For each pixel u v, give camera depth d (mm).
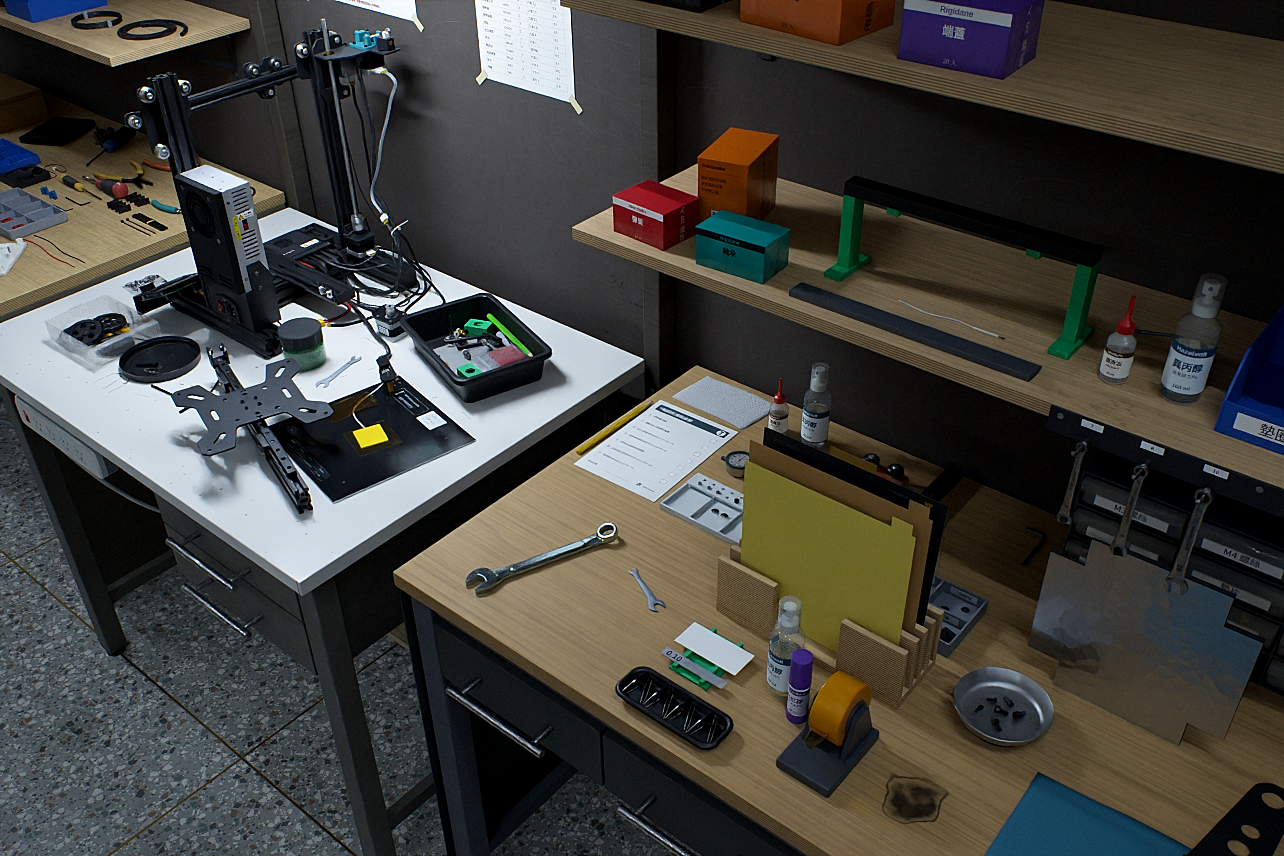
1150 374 1233
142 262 2329
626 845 2071
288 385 1786
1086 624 1289
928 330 1297
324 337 2024
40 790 2184
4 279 2214
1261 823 1199
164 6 2410
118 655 2462
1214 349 1147
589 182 1917
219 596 1834
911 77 1127
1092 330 1292
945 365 1256
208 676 2410
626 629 1442
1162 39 1187
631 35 1718
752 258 1394
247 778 2200
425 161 2173
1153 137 1006
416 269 2120
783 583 1392
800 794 1240
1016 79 1096
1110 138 1335
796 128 1606
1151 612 1227
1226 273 1320
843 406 1783
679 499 1643
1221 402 1189
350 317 2079
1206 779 1249
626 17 1319
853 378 1745
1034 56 1142
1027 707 1318
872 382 1725
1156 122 1003
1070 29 1218
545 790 1982
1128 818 1205
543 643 1424
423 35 2015
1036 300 1364
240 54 2408
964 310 1348
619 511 1628
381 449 1749
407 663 2432
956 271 1425
